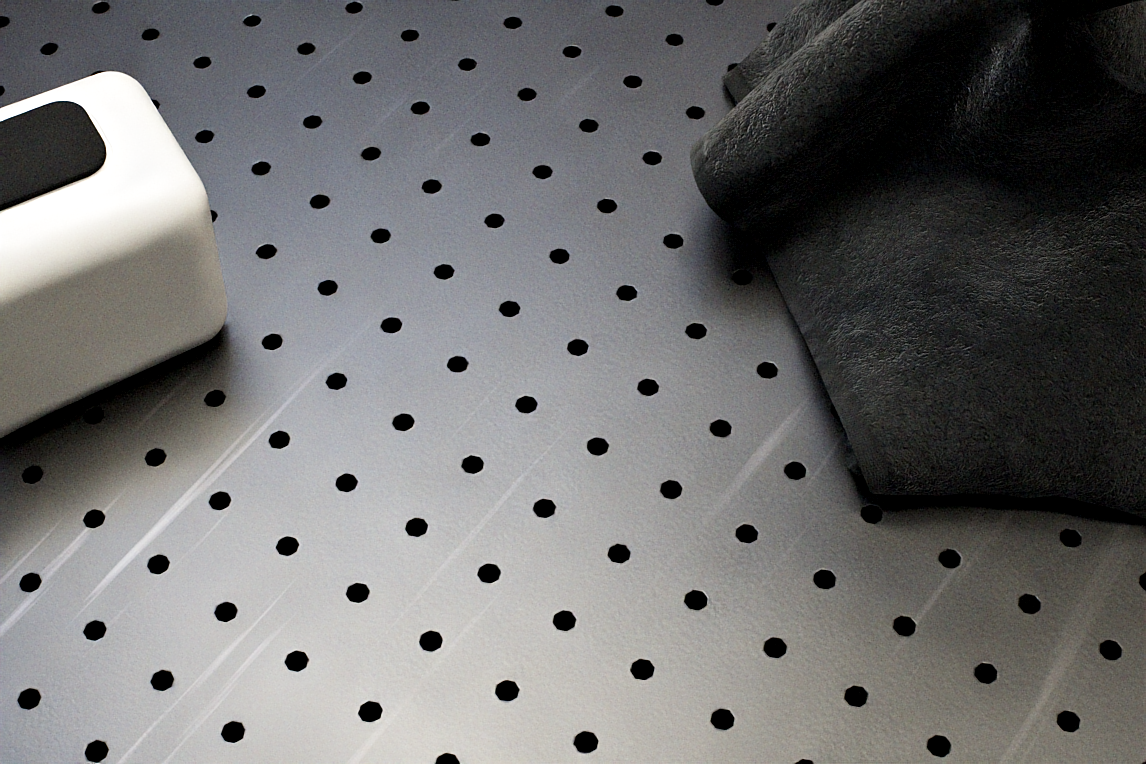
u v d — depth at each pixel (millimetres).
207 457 506
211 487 500
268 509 496
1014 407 477
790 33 584
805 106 511
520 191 567
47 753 450
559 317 537
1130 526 494
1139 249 488
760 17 617
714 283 545
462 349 529
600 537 491
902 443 479
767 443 510
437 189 574
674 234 557
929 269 509
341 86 595
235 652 469
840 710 460
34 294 467
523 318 537
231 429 512
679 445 510
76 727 455
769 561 487
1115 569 486
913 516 496
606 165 574
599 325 535
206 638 471
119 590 479
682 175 572
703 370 526
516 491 500
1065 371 478
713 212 563
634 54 605
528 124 585
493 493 499
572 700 461
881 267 519
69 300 476
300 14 617
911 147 528
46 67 601
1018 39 482
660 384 522
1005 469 480
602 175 572
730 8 620
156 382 521
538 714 459
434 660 468
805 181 531
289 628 473
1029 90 483
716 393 521
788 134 514
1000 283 497
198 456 506
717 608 478
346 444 509
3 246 461
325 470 504
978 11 487
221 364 526
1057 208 512
